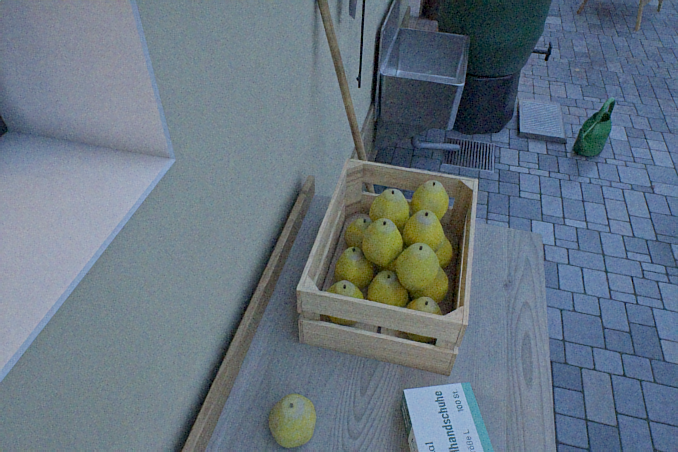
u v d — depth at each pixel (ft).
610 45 12.902
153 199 2.040
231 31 2.468
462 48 8.464
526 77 11.614
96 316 1.805
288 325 3.433
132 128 2.077
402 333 3.354
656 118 10.487
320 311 3.037
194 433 2.698
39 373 1.567
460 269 3.489
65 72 1.961
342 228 4.095
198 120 2.298
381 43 7.011
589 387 6.108
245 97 2.794
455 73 8.769
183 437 2.806
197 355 2.790
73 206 1.917
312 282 2.992
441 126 7.704
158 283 2.207
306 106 4.089
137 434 2.270
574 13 14.343
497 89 9.366
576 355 6.419
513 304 3.603
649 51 12.712
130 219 1.905
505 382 3.168
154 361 2.303
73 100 2.049
